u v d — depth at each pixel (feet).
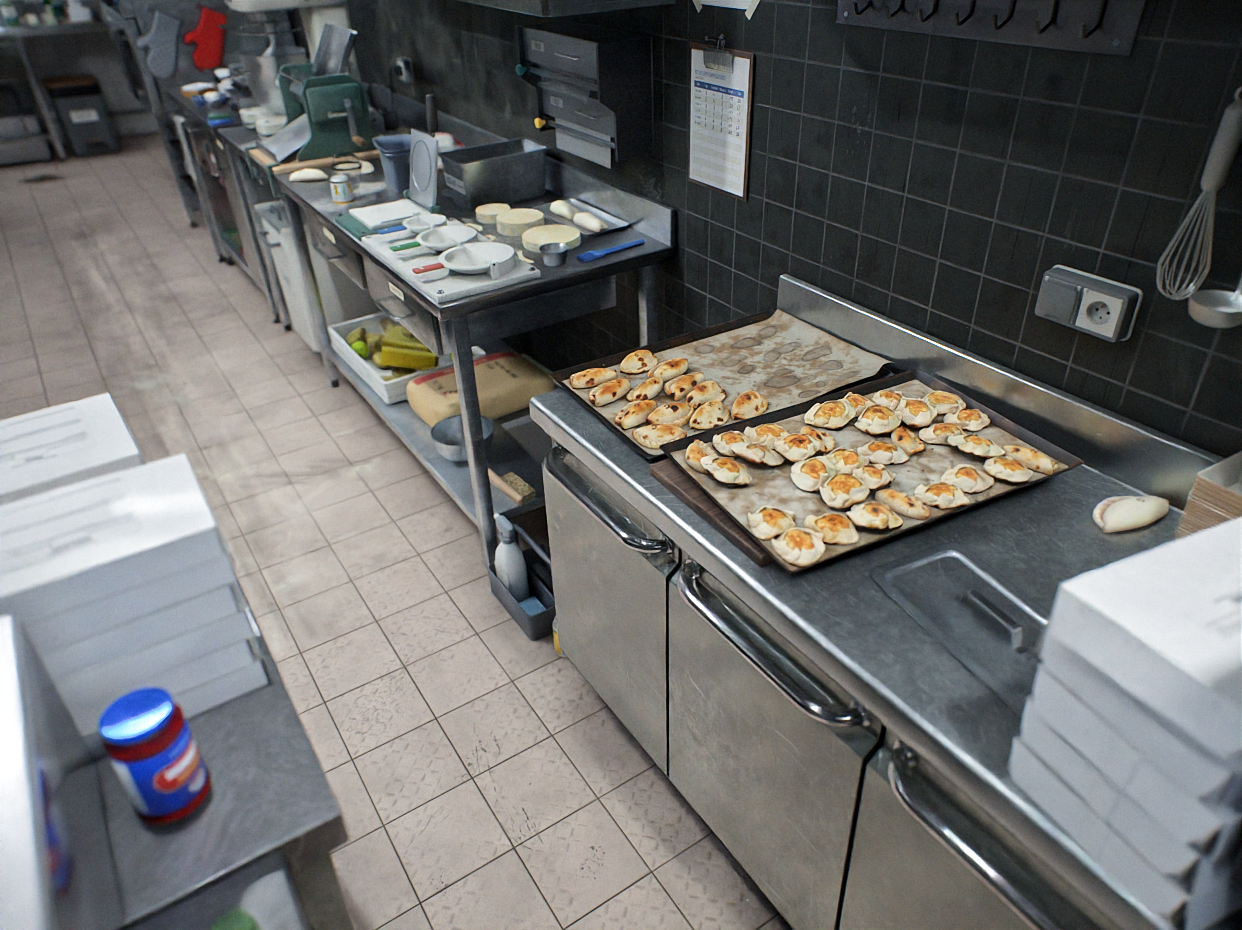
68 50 23.520
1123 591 2.893
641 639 5.766
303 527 9.488
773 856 5.160
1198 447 4.635
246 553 9.143
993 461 4.885
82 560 3.067
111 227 18.205
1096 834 3.049
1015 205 5.050
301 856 3.127
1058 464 4.975
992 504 4.821
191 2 14.430
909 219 5.695
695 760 5.655
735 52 6.515
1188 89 4.158
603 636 6.309
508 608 8.196
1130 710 2.810
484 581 8.660
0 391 12.295
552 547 6.605
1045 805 3.232
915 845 3.951
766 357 6.350
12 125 21.938
